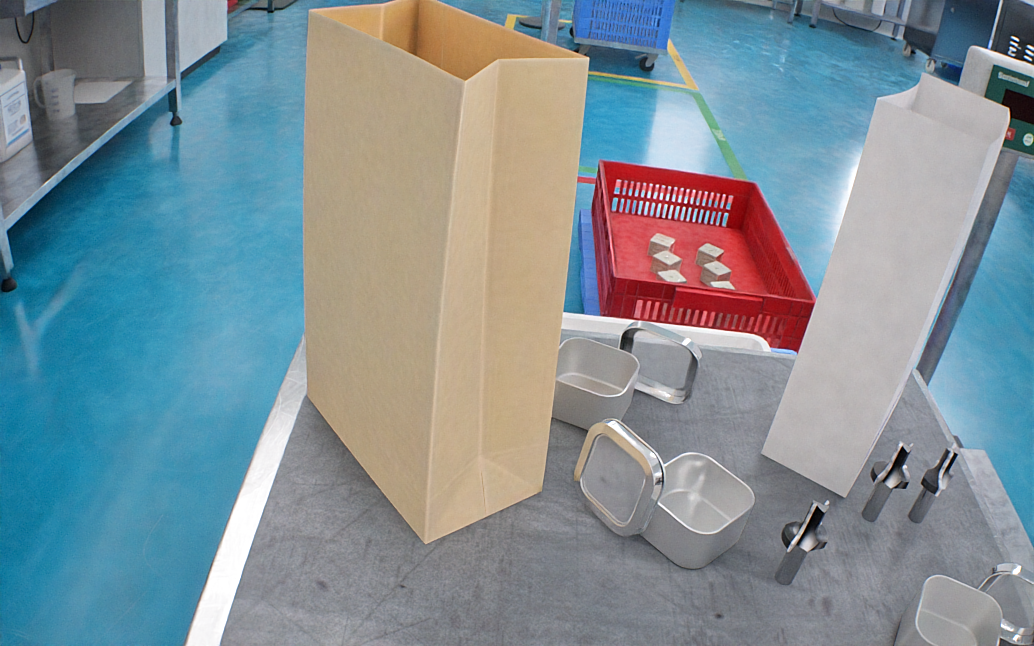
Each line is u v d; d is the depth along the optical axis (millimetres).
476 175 368
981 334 2038
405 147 371
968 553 510
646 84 3505
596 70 3598
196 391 1496
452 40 446
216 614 416
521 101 366
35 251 1853
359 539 476
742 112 3359
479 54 428
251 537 466
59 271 1787
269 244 1981
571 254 2094
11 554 1102
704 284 1897
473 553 478
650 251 1974
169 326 1656
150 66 2645
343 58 397
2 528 1140
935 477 506
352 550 468
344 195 436
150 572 1136
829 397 525
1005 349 1990
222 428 1423
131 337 1608
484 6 4583
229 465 1350
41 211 2033
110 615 1056
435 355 399
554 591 461
